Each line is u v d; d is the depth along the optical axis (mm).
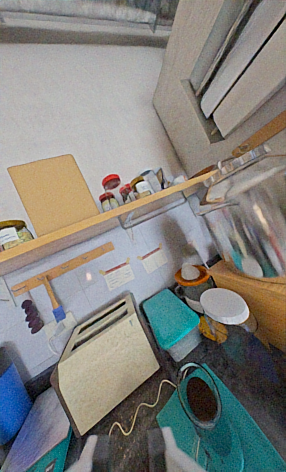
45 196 300
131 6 567
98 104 612
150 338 315
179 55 466
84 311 472
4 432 297
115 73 663
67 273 474
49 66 573
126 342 298
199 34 389
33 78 546
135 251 554
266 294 223
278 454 157
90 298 483
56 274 451
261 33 250
